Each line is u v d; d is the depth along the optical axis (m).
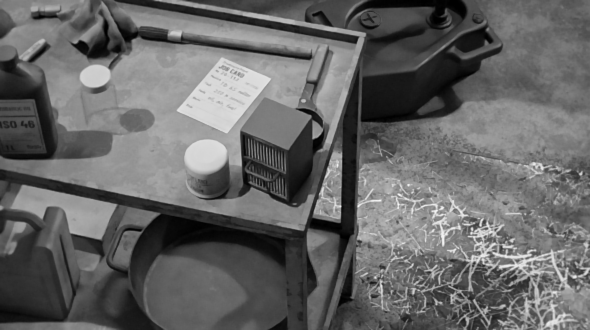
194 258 2.994
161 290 2.944
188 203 2.333
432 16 3.525
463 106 3.542
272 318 2.899
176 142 2.443
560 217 3.330
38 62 2.565
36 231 2.803
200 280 2.959
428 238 3.296
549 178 3.400
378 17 3.525
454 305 3.180
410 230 3.311
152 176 2.397
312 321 2.899
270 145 2.263
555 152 3.447
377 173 3.418
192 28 2.613
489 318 3.157
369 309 3.176
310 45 2.583
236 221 2.324
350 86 2.498
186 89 2.519
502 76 3.604
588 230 3.305
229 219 2.324
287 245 2.347
